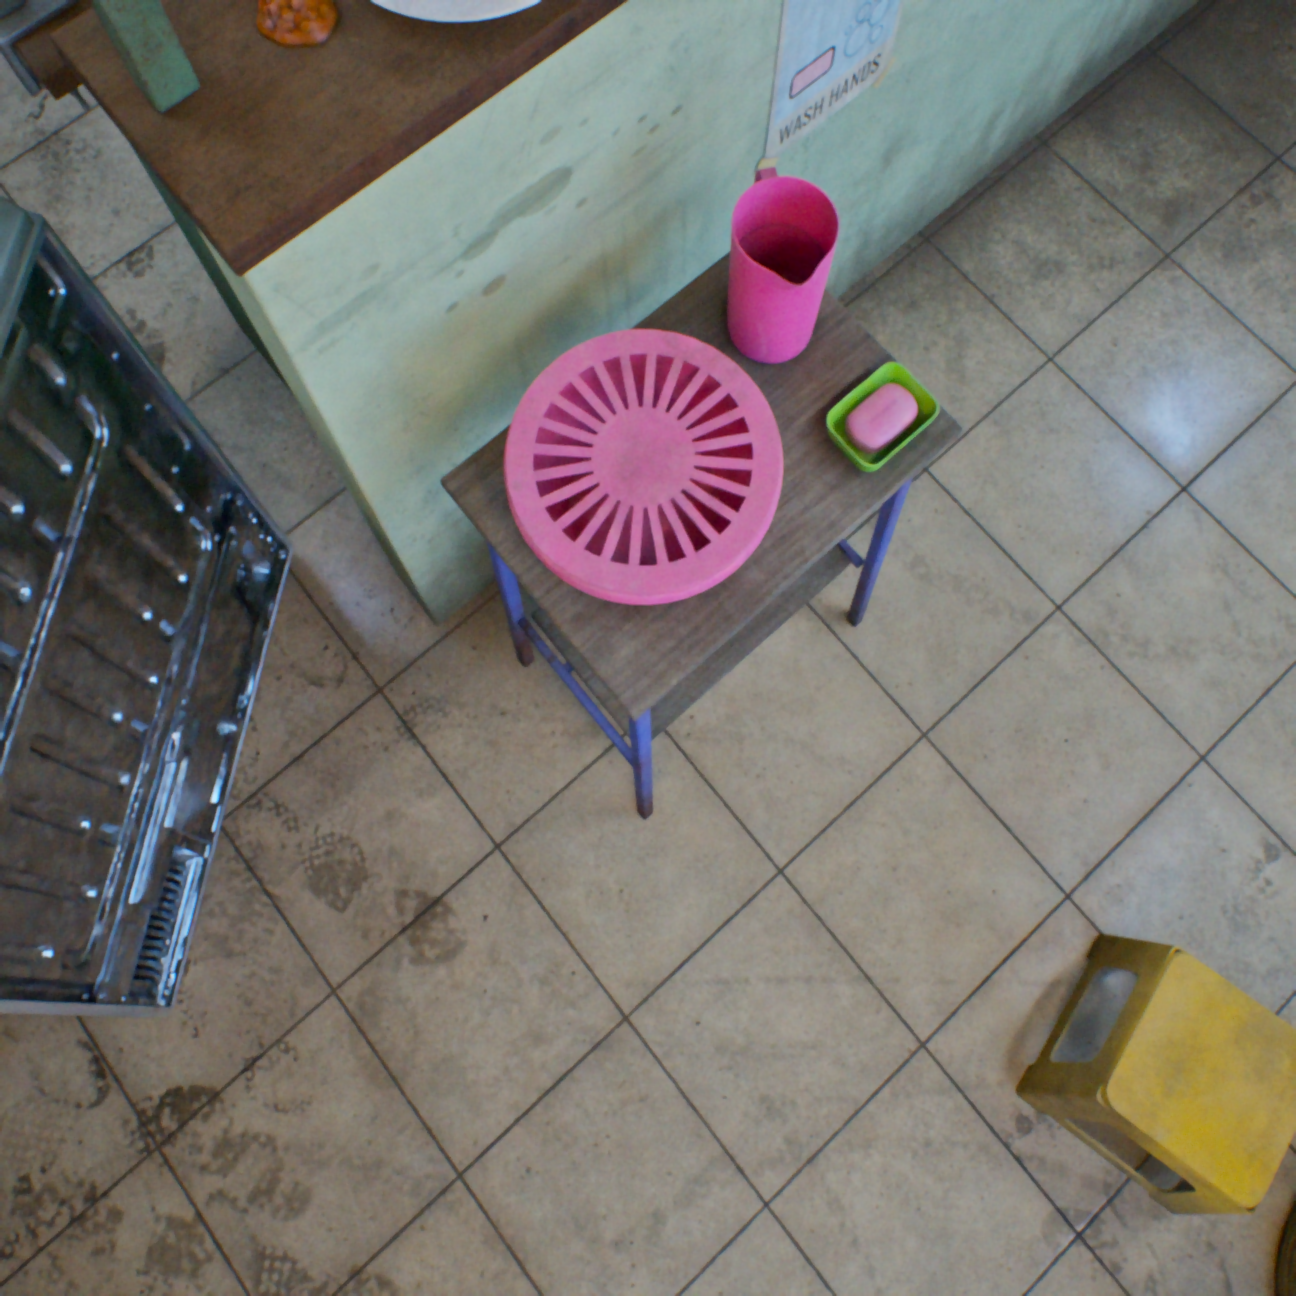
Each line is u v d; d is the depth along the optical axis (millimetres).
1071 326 2117
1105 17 2045
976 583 1966
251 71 917
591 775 1869
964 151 2042
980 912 1801
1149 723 1891
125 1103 1723
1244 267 2154
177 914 1733
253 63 919
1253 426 2053
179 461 1565
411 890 1816
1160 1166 1689
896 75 1643
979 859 1825
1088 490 2018
